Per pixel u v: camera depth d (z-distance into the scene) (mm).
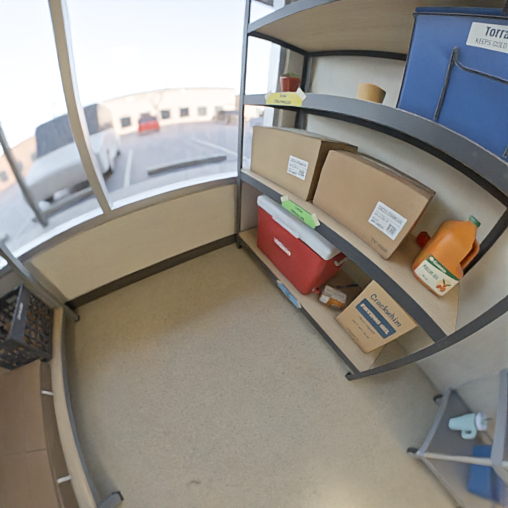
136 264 959
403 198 338
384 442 413
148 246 937
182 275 1114
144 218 815
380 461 342
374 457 368
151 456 380
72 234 613
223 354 785
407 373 660
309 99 380
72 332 703
